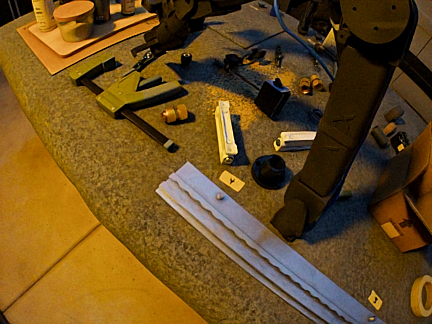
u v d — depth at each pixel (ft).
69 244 3.189
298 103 1.928
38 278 2.763
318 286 1.132
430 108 4.669
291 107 1.875
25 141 3.886
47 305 2.589
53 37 1.750
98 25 1.942
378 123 2.127
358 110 0.600
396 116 2.088
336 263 1.234
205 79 1.832
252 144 1.576
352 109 0.616
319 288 1.126
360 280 1.192
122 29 1.992
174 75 1.789
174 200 1.235
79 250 3.185
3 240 2.867
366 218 1.451
